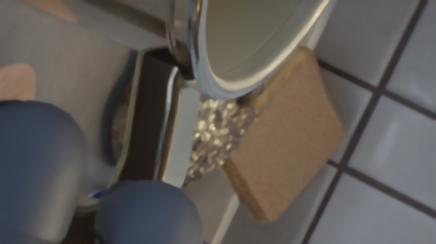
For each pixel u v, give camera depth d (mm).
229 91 186
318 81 610
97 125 477
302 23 213
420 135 722
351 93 736
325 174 741
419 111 724
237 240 759
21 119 133
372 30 731
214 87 177
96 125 476
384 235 729
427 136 721
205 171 524
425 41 721
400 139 726
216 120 492
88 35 427
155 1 161
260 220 646
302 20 214
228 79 189
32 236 132
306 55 590
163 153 183
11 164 131
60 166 133
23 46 384
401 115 726
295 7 216
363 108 733
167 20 162
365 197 733
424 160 721
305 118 620
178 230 141
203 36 161
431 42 720
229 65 198
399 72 726
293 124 613
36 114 134
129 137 185
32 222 131
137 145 184
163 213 140
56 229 134
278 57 206
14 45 377
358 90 734
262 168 611
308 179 659
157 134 183
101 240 144
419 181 722
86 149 137
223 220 757
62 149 133
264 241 753
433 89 720
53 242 135
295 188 652
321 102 624
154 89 183
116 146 483
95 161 495
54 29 399
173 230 140
